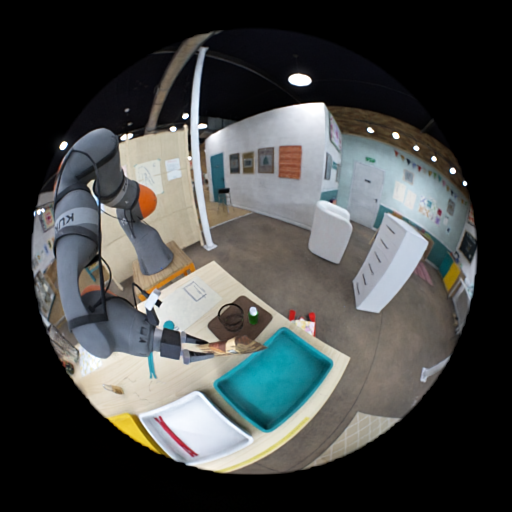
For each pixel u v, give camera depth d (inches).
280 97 79.45
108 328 3.30
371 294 37.40
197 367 10.47
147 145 34.10
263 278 65.11
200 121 111.65
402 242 22.48
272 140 89.79
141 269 20.94
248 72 33.76
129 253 50.55
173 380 8.11
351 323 39.38
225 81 45.26
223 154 139.85
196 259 78.22
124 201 11.15
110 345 2.76
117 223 39.85
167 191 56.12
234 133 110.90
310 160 79.02
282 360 11.62
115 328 3.87
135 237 17.51
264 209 138.72
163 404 4.53
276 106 105.58
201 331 14.86
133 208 13.95
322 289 57.01
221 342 7.54
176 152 48.24
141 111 42.47
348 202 134.18
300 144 76.38
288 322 16.19
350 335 35.09
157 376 7.75
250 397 7.76
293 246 89.06
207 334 14.59
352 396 13.87
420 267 54.85
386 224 33.08
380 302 36.42
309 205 99.83
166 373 8.62
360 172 103.14
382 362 19.17
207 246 88.14
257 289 59.35
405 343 18.71
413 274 51.39
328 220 64.12
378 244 38.78
